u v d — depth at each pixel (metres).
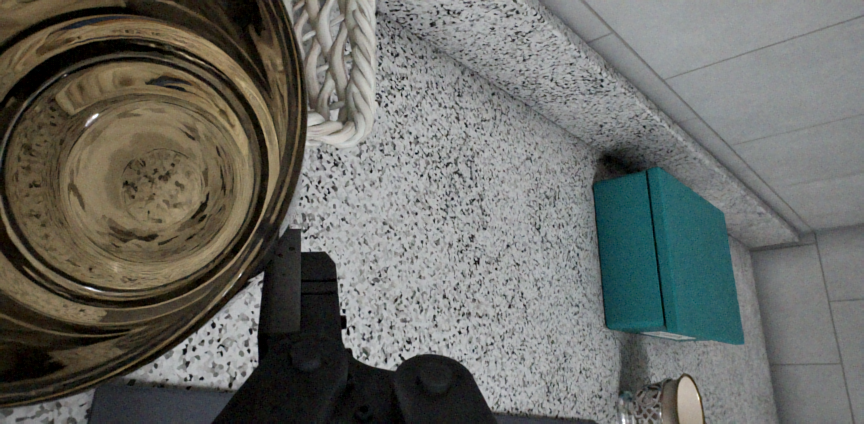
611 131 0.589
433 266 0.394
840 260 0.996
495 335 0.431
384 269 0.359
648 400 0.530
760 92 0.548
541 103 0.532
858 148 0.673
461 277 0.415
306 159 0.330
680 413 0.557
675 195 0.587
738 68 0.507
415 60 0.425
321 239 0.327
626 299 0.560
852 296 0.974
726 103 0.569
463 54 0.454
